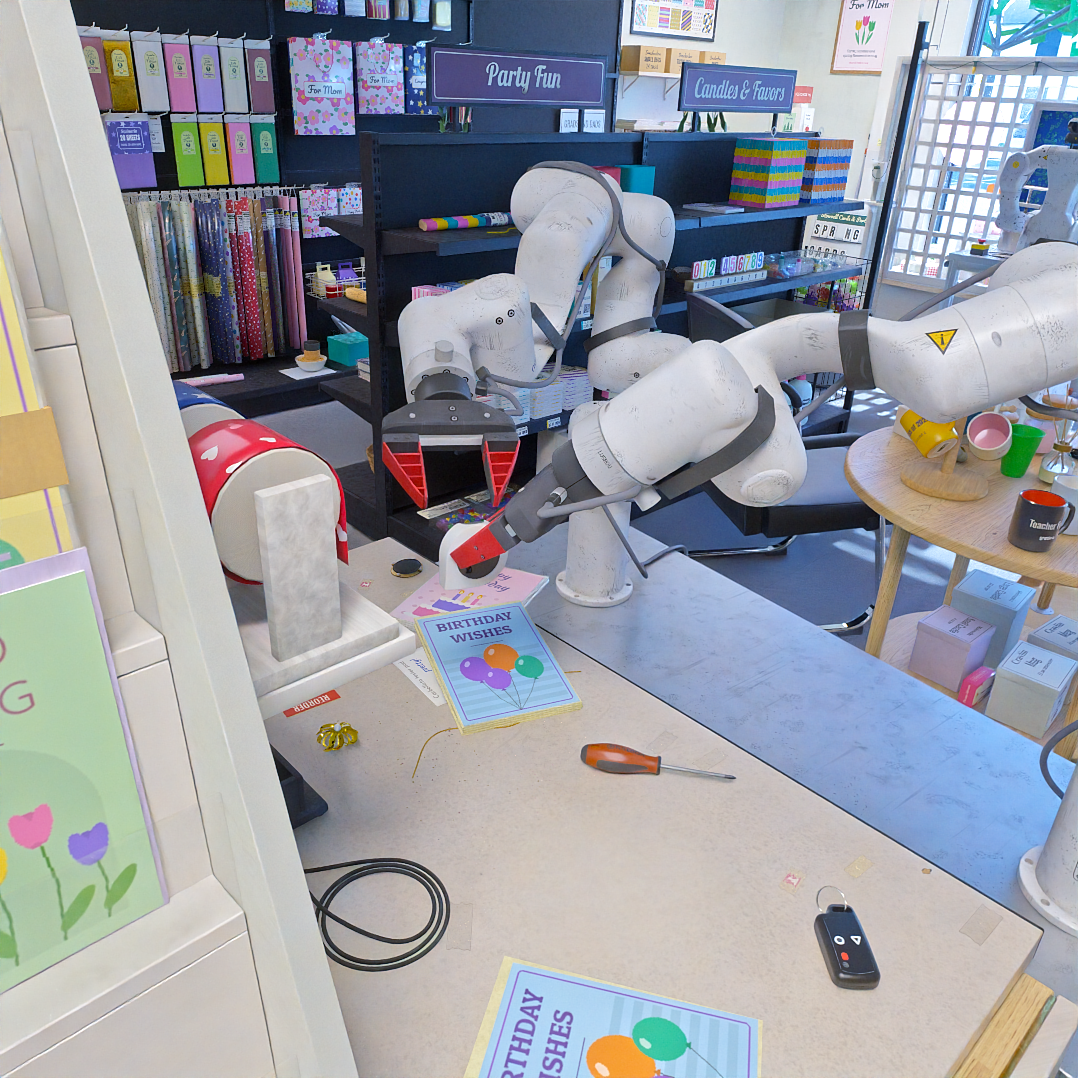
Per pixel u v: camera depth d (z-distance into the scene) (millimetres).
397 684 974
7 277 336
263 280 4458
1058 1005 683
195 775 432
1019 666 1998
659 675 1259
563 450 734
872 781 1079
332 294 4703
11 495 357
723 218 3385
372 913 705
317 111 4459
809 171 3821
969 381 665
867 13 6435
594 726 922
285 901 405
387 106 4692
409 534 3063
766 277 3806
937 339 668
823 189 3883
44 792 382
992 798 1060
